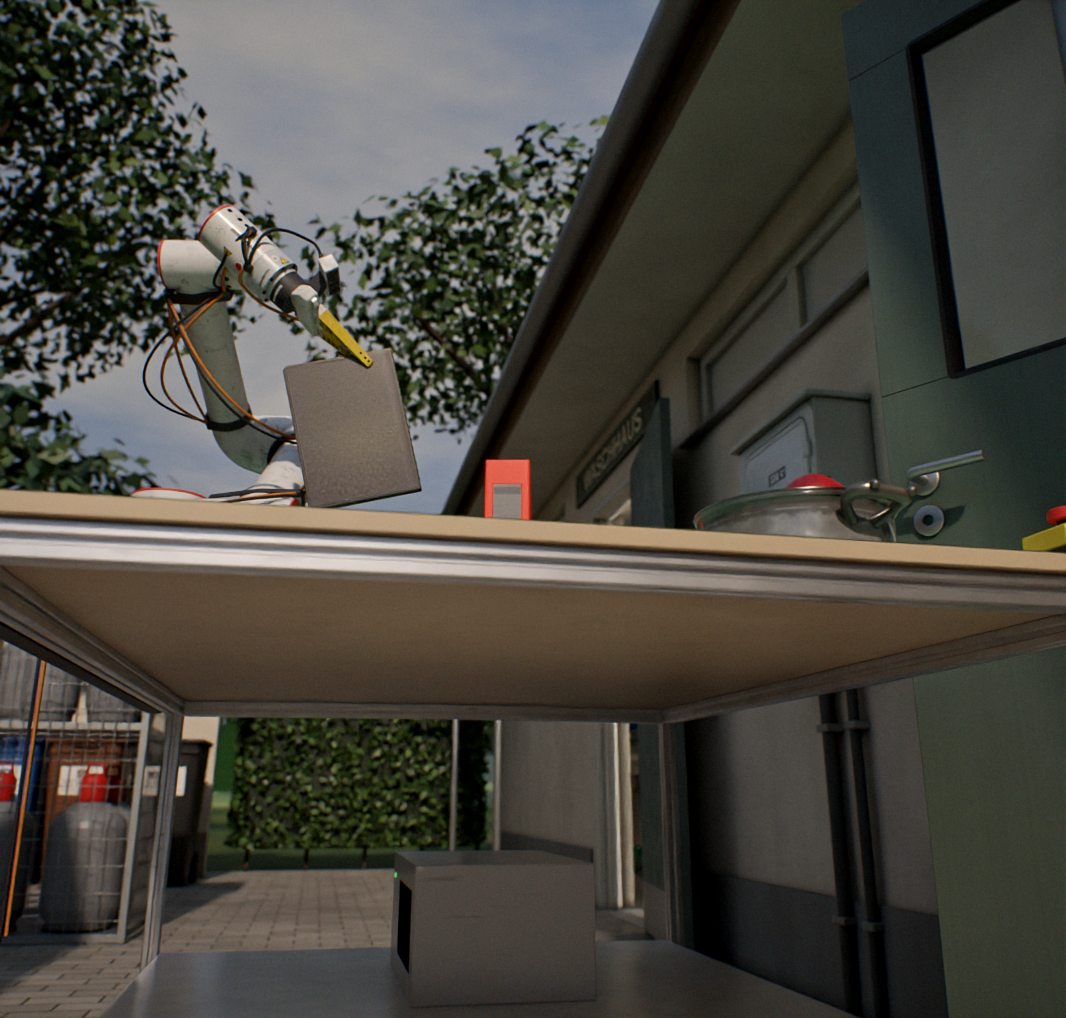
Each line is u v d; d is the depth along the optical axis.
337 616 1.167
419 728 8.017
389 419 1.518
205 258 1.627
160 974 1.805
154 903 2.065
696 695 2.054
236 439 1.876
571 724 5.786
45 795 6.460
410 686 1.917
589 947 1.607
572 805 5.655
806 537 0.874
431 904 1.576
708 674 1.703
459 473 6.600
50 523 0.754
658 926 3.780
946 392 1.660
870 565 0.887
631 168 3.443
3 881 3.854
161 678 1.771
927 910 2.350
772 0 2.532
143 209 11.424
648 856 4.049
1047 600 0.914
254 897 5.597
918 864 2.396
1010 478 1.551
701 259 3.738
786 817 3.080
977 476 1.592
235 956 2.017
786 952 2.998
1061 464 1.497
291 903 5.278
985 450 1.590
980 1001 1.435
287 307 1.551
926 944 2.320
